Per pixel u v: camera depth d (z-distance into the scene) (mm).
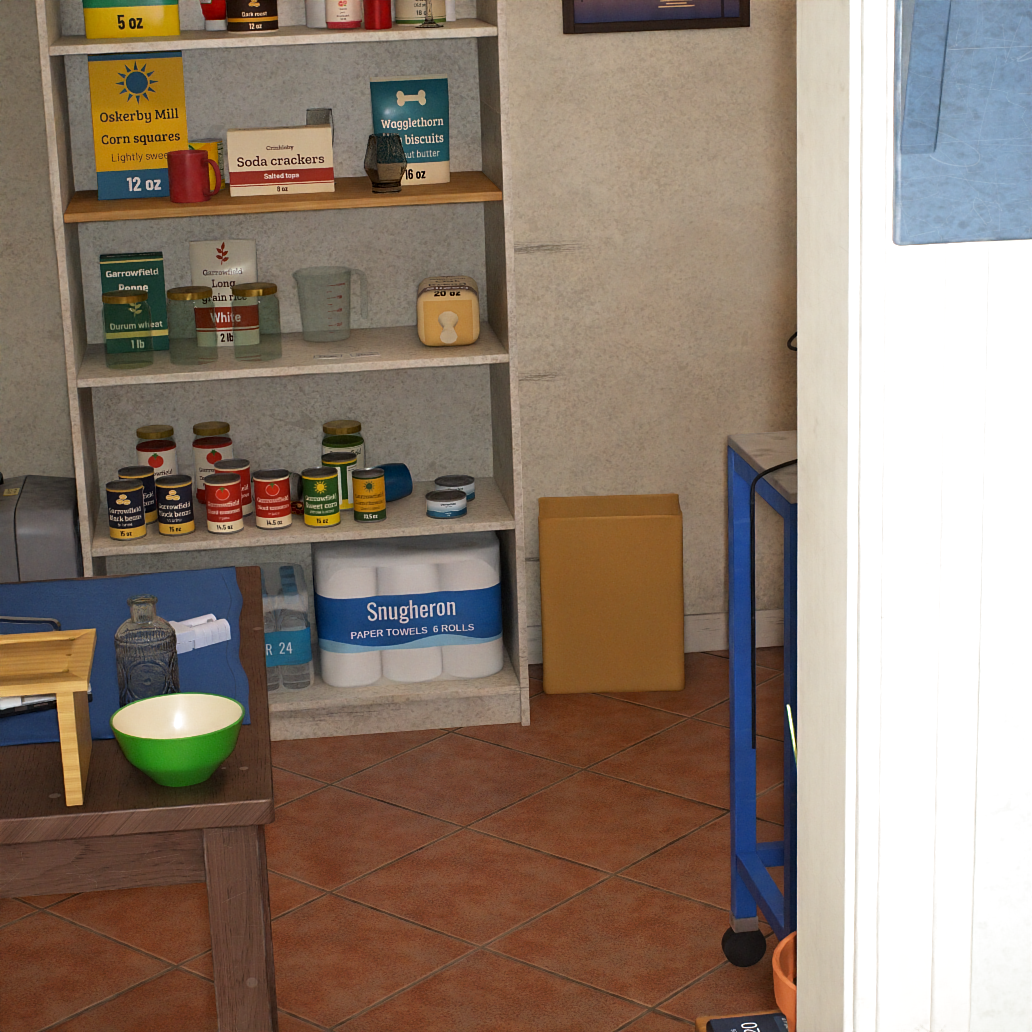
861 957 1343
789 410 5051
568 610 4872
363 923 3848
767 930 3769
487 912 3873
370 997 3585
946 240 1223
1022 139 1213
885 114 1211
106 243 4747
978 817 1339
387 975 3657
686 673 5024
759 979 3599
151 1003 3589
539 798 4357
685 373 4999
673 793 4358
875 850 1325
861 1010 1352
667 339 4973
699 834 4164
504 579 4894
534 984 3610
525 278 4898
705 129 4862
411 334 4772
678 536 4822
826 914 1391
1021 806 1341
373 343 4689
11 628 3025
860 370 1251
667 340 4974
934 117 1198
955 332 1240
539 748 4613
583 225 4884
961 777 1311
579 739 4654
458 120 4772
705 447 5049
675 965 3657
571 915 3851
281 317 4834
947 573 1277
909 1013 1352
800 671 1419
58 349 4813
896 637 1287
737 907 3604
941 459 1262
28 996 3624
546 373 4959
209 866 2454
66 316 4399
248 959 2488
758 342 5001
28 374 4819
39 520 4473
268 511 4609
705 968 3643
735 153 4884
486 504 4756
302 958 3727
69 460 4878
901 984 1346
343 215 4794
